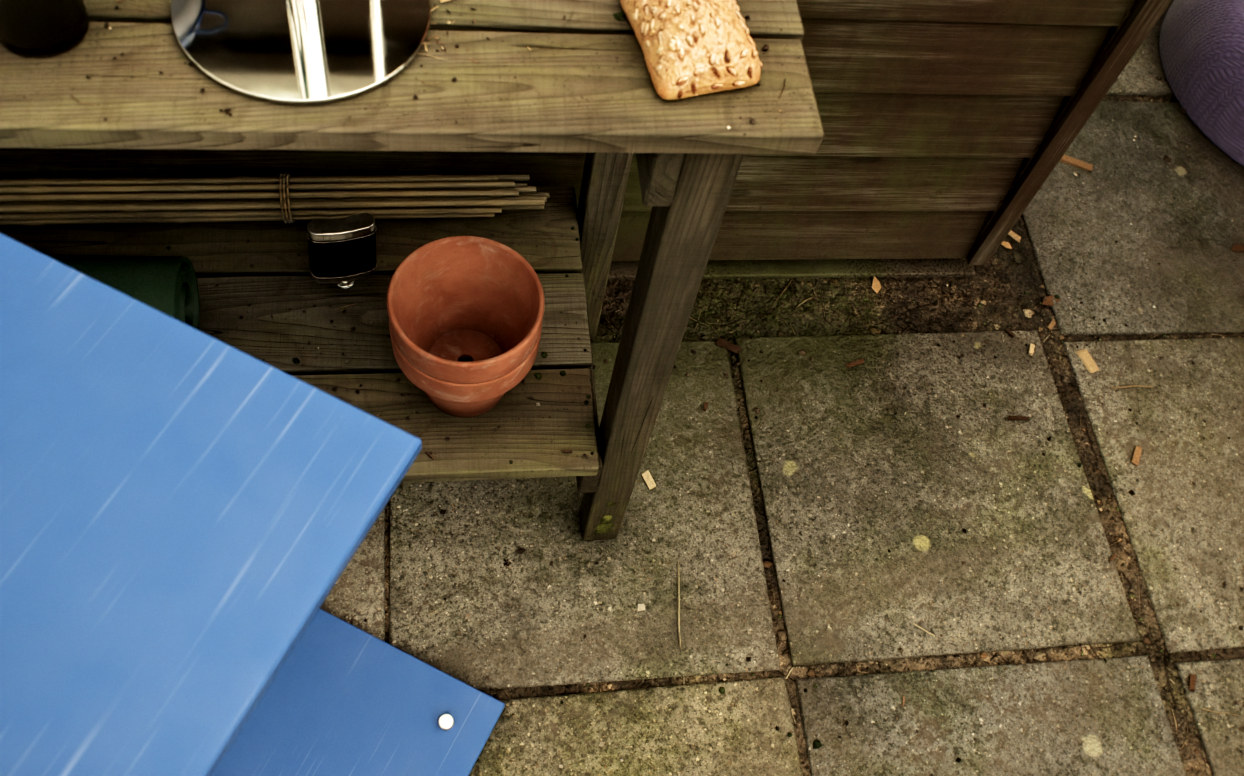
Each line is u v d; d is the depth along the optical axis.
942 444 1.560
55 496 0.600
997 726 1.372
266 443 0.630
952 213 1.603
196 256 1.251
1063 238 1.776
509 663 1.335
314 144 0.711
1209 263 1.790
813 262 1.683
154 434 0.624
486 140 0.724
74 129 0.680
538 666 1.338
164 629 0.573
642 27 0.755
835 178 1.499
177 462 0.618
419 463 1.163
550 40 0.764
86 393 0.631
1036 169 1.494
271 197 1.247
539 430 1.199
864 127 1.412
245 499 0.612
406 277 1.094
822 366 1.599
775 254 1.632
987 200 1.570
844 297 1.669
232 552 0.597
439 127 0.714
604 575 1.404
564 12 0.779
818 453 1.528
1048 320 1.697
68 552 0.586
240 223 1.281
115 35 0.717
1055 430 1.596
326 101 0.709
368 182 1.273
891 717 1.361
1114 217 1.812
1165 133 1.923
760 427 1.536
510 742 1.290
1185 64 1.931
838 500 1.496
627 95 0.748
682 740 1.316
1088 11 1.271
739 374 1.580
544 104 0.735
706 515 1.463
